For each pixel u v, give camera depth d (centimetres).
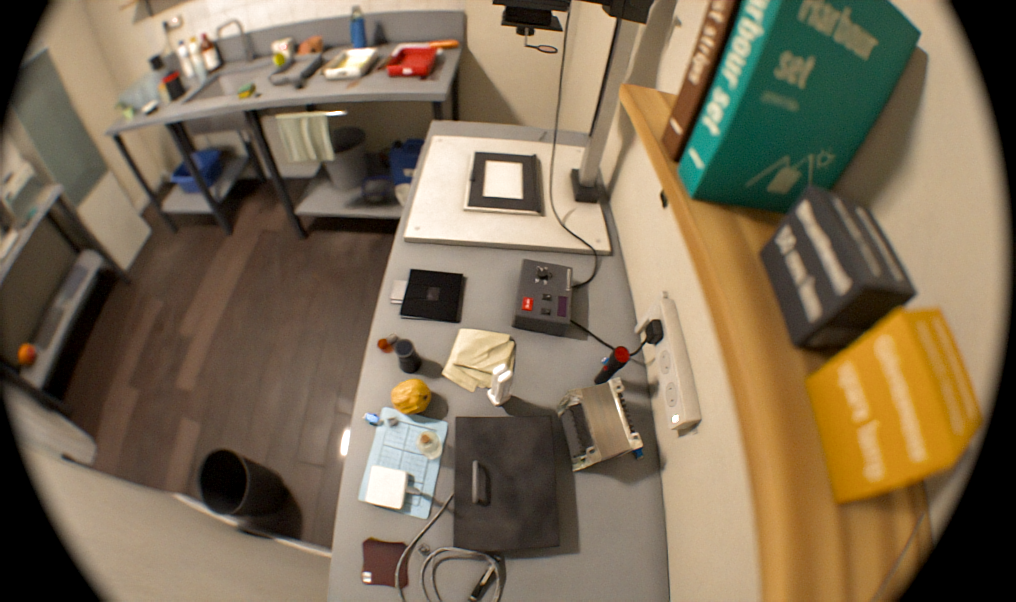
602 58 110.1
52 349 88.6
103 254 130.6
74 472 40.6
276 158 211.7
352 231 194.9
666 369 55.7
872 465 10.2
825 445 14.1
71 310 105.4
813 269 17.5
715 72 23.3
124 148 128.5
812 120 19.9
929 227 14.5
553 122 193.4
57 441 66.3
